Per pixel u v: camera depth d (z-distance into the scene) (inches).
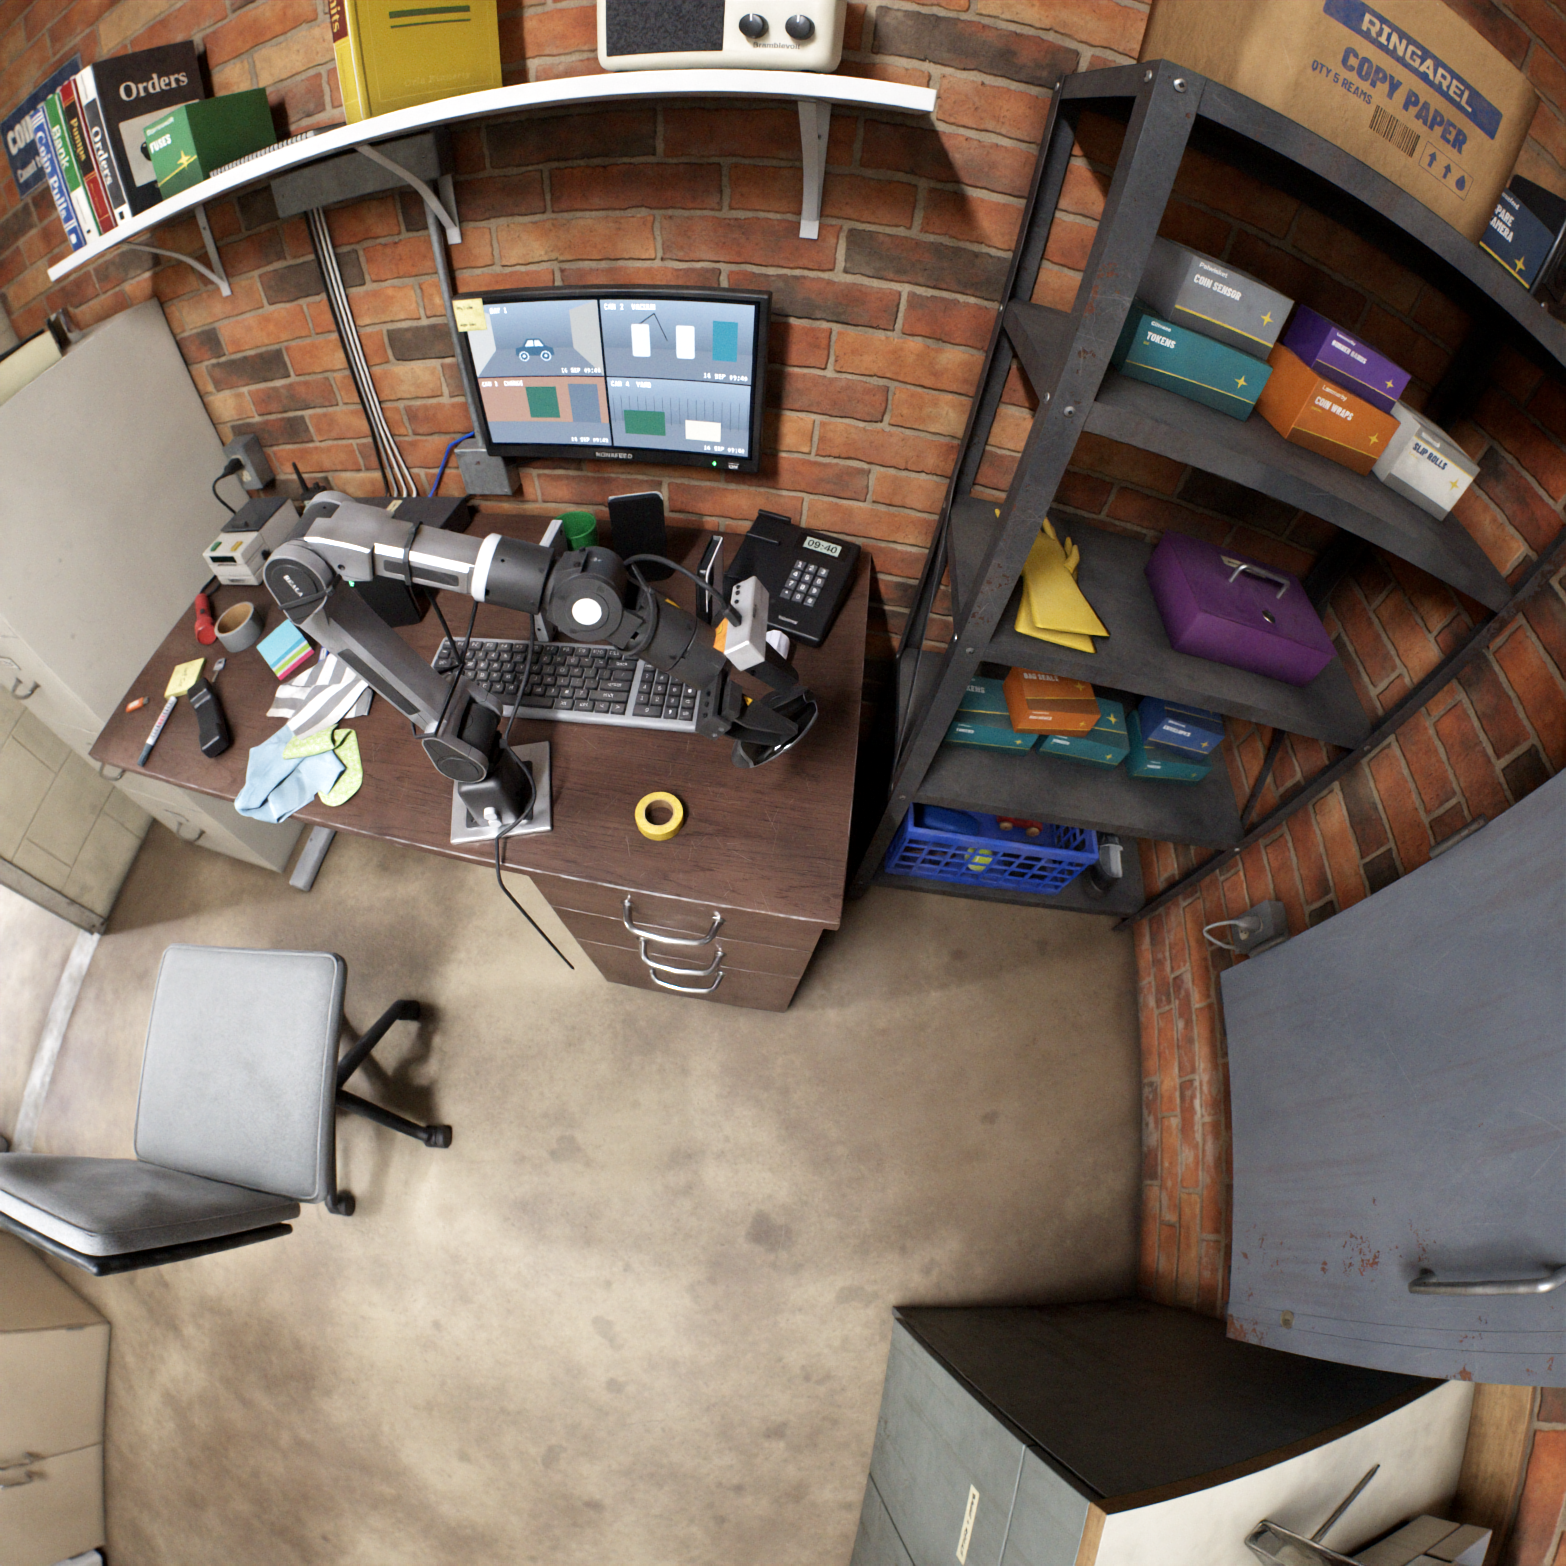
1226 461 18.97
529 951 54.82
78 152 9.73
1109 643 30.92
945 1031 53.37
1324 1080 21.46
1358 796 31.75
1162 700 40.84
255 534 36.94
